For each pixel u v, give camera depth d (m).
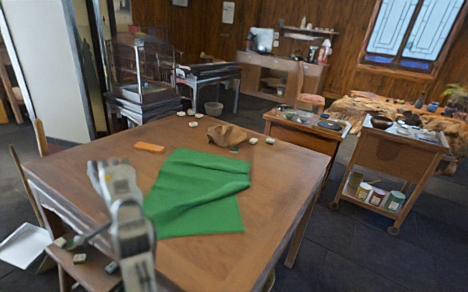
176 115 1.361
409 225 1.884
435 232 1.844
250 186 0.836
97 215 0.649
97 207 0.675
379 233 1.773
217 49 5.385
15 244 1.391
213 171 0.890
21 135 2.509
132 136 1.079
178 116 1.351
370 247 1.646
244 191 0.808
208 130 1.129
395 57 3.733
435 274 1.507
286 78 4.744
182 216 0.673
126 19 3.746
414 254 1.630
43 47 1.174
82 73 1.187
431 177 2.604
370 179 2.438
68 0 1.039
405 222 1.911
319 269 1.453
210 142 1.105
